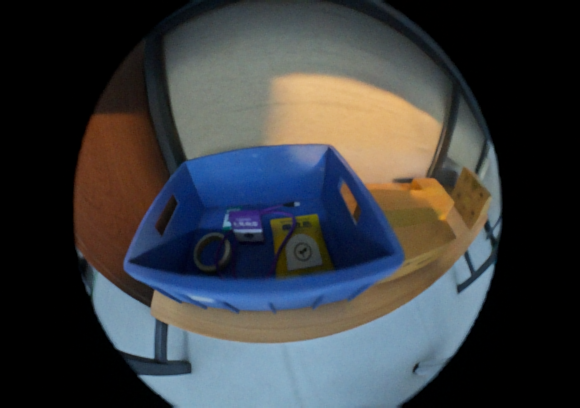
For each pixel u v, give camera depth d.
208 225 0.362
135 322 0.215
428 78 0.198
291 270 0.254
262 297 0.110
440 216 0.241
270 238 0.334
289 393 0.179
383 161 0.475
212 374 0.196
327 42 0.211
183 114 0.302
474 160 0.392
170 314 0.196
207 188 0.363
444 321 0.188
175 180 0.262
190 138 0.359
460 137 0.319
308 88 0.310
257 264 0.289
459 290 0.223
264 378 0.214
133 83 0.119
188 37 0.135
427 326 0.219
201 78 0.246
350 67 0.259
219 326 0.204
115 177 0.159
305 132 0.399
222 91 0.289
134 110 0.173
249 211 0.268
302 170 0.358
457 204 0.375
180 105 0.280
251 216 0.260
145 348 0.160
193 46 0.166
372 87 0.292
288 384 0.202
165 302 0.212
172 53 0.152
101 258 0.095
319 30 0.185
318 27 0.177
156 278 0.104
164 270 0.196
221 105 0.315
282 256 0.271
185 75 0.222
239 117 0.349
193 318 0.205
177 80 0.223
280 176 0.364
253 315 0.227
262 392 0.179
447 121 0.293
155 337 0.149
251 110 0.341
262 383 0.202
